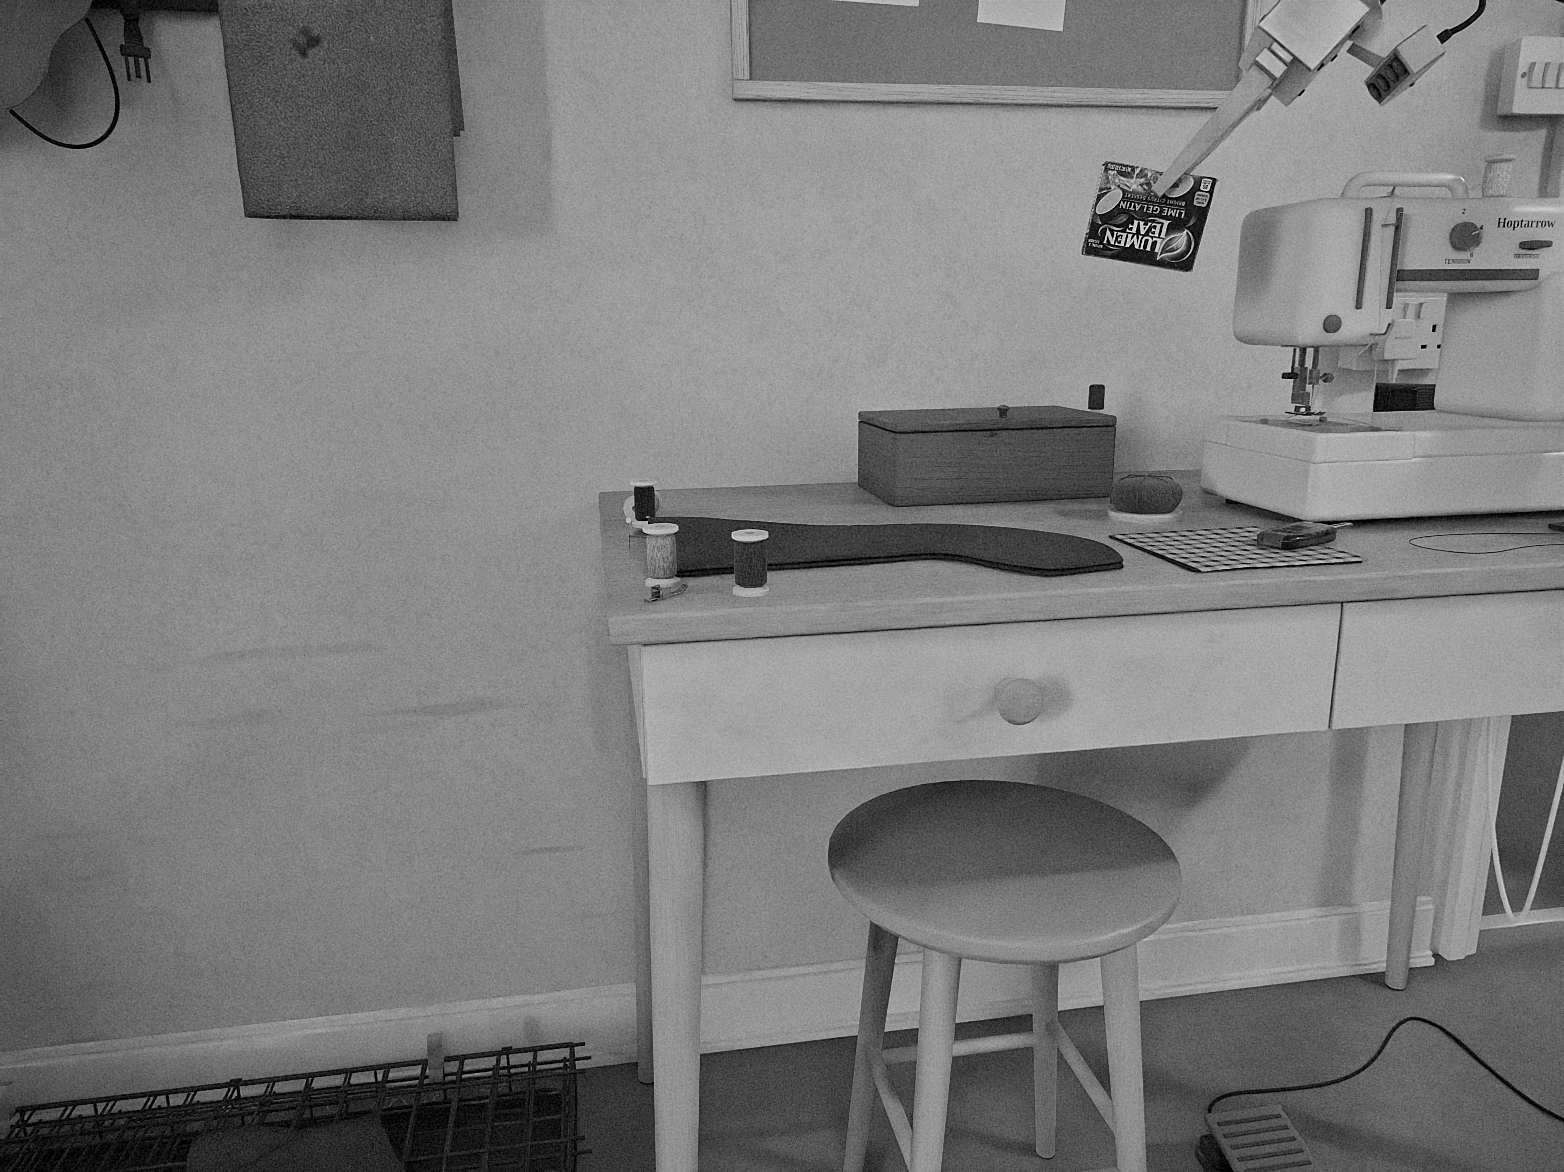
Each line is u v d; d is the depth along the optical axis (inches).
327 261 45.82
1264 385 54.20
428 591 49.62
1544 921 67.28
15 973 50.42
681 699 29.89
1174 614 31.83
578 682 51.77
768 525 38.00
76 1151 48.33
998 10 47.71
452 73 43.14
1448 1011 58.90
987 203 49.88
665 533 31.06
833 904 56.75
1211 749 58.45
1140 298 52.11
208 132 44.01
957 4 47.40
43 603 47.00
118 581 47.30
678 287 48.44
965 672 31.13
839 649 30.33
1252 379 54.02
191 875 50.76
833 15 46.66
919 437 43.64
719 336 49.22
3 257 43.80
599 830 53.64
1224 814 59.53
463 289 46.96
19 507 45.98
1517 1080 53.57
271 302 45.82
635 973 53.09
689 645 29.58
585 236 47.30
